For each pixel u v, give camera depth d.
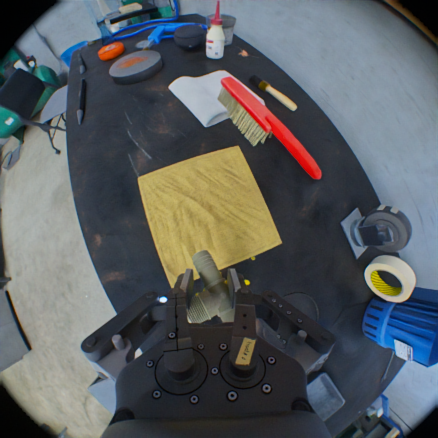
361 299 0.267
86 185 0.234
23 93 0.435
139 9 0.336
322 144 0.316
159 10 0.402
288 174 0.287
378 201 0.318
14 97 0.377
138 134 0.263
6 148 0.926
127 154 0.254
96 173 0.240
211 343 0.061
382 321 0.207
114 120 0.262
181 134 0.273
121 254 0.226
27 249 0.869
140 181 0.248
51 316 0.818
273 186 0.278
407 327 0.153
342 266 0.272
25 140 1.001
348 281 0.269
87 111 0.257
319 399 0.214
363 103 0.235
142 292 0.221
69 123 0.246
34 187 0.967
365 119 0.255
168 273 0.231
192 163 0.264
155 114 0.274
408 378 0.273
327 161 0.308
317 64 0.264
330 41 0.193
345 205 0.296
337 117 0.320
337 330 0.249
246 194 0.267
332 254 0.273
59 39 0.559
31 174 0.976
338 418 0.204
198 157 0.267
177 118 0.278
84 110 0.257
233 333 0.062
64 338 0.805
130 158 0.253
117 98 0.272
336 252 0.275
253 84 0.313
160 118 0.274
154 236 0.237
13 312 0.686
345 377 0.231
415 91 0.123
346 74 0.224
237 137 0.286
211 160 0.270
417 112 0.142
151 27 0.341
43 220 0.948
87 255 0.984
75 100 0.258
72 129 0.245
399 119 0.183
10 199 0.883
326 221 0.282
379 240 0.219
